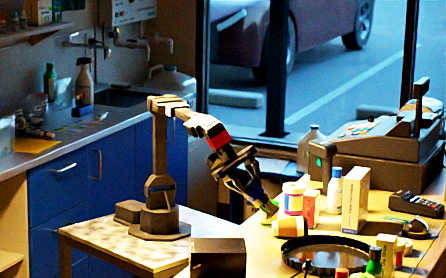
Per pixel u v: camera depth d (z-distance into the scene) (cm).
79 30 519.7
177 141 510.7
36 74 486.5
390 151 348.9
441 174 372.9
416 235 302.2
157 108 302.2
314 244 296.2
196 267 259.7
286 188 320.8
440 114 430.2
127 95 519.8
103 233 318.8
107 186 447.2
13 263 390.4
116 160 452.1
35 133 420.0
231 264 259.8
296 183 325.2
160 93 512.7
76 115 455.4
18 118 429.1
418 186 345.4
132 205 330.1
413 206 324.1
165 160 316.4
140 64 585.8
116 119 453.3
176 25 583.0
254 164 282.2
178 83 557.0
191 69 585.4
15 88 471.4
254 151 284.2
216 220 333.2
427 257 287.4
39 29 449.3
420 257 287.5
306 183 358.6
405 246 287.6
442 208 324.5
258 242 297.6
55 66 501.4
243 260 259.5
